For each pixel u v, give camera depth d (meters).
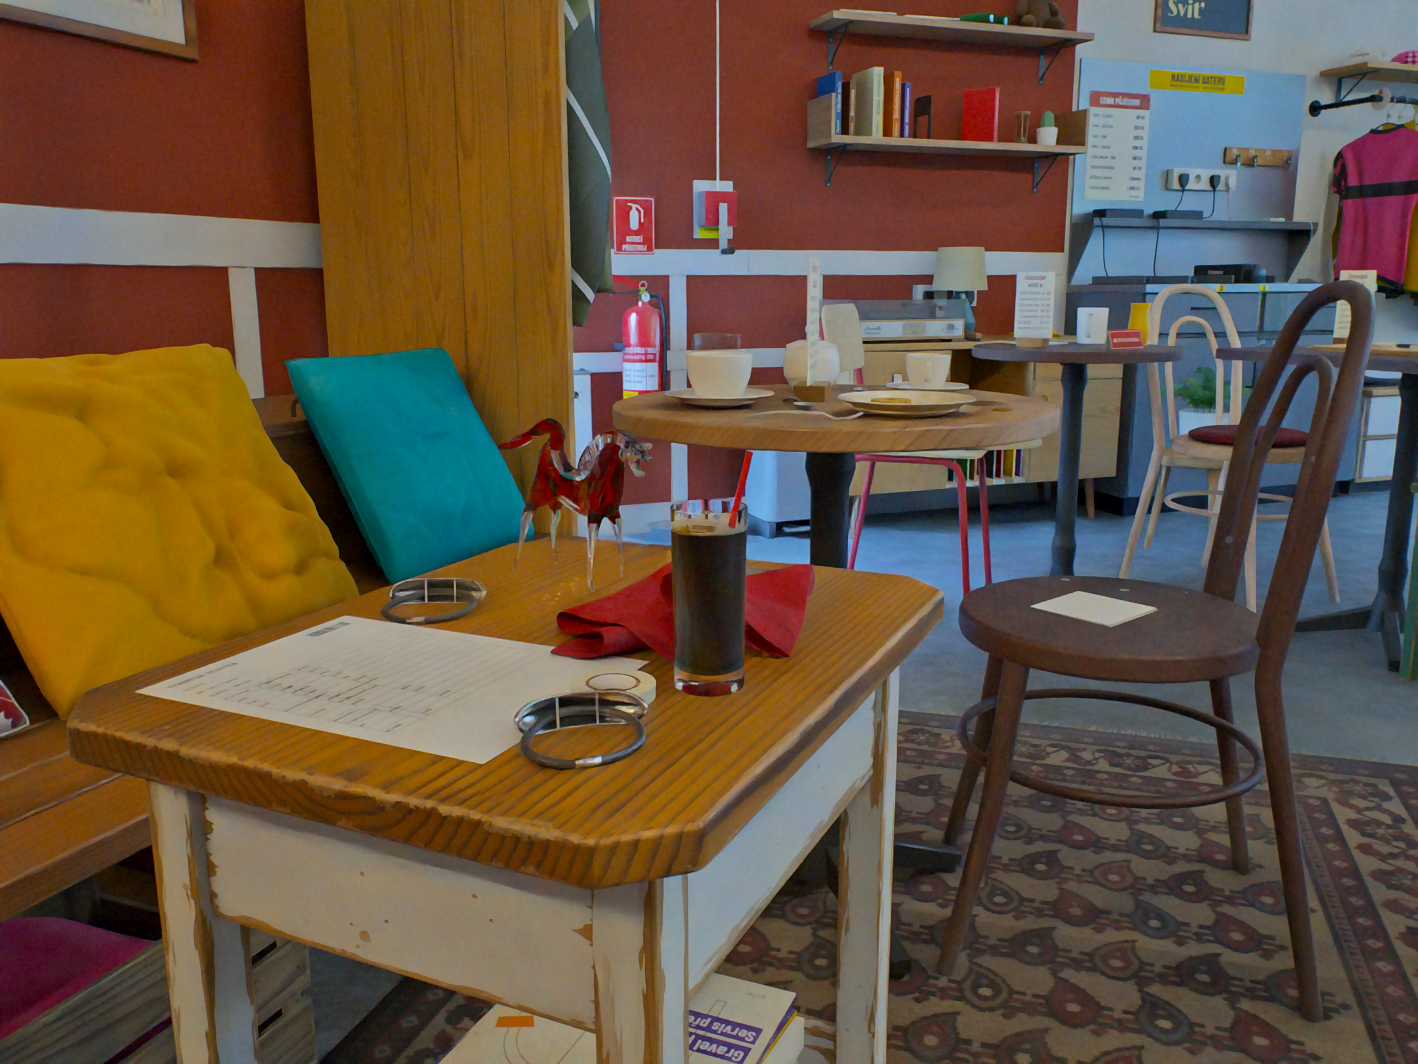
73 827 1.035
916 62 4.340
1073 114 4.486
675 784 0.526
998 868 1.814
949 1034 1.413
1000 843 1.895
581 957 0.557
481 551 2.026
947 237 4.527
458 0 2.125
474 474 2.040
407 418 1.939
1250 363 4.598
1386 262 4.864
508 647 0.726
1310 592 3.445
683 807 0.503
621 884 0.482
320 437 1.846
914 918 1.671
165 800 0.656
